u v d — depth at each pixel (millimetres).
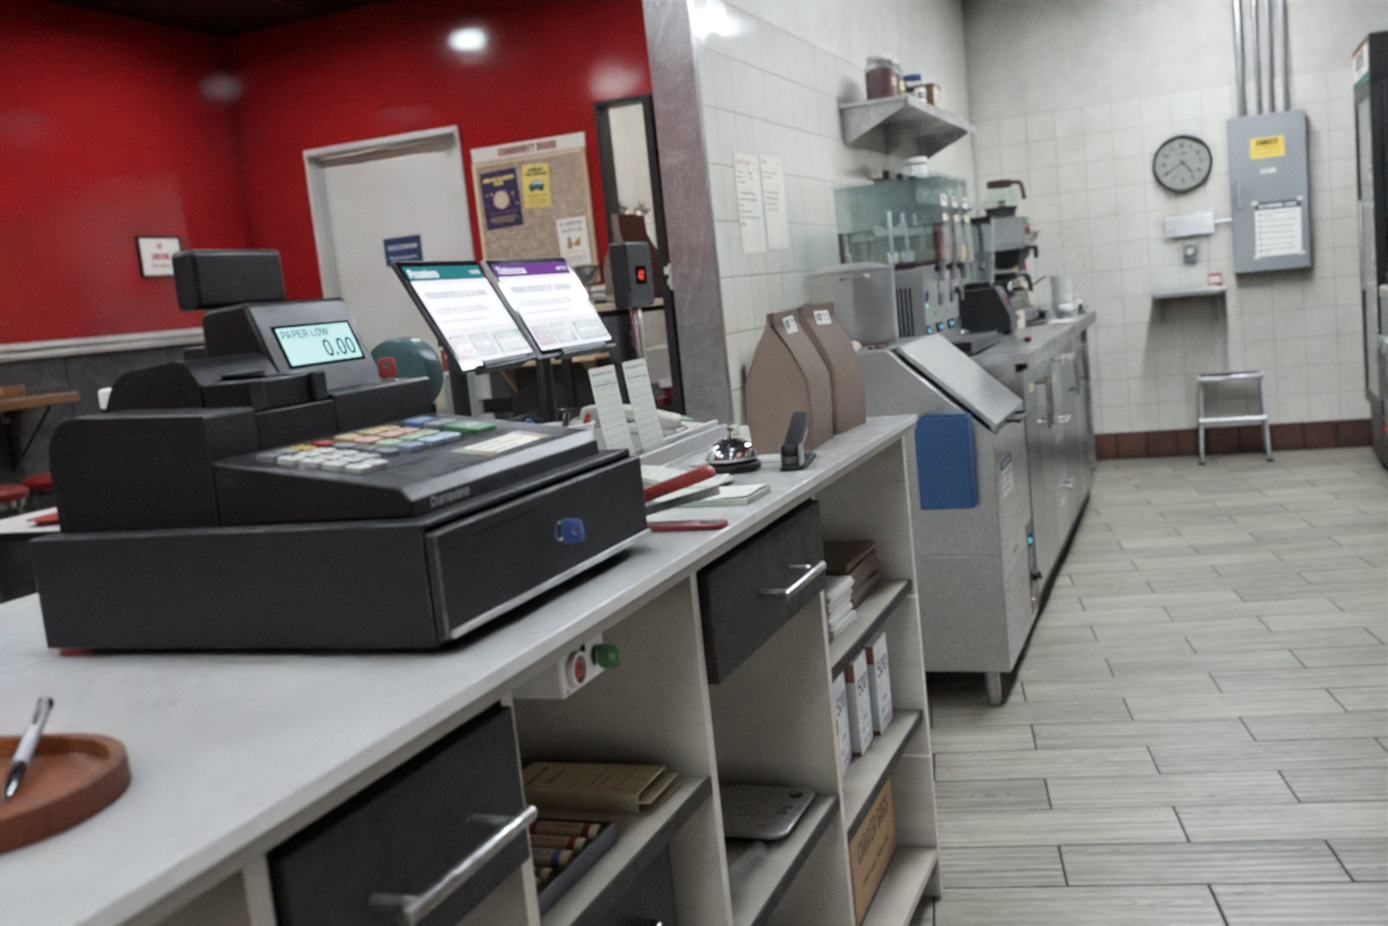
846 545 2413
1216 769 3005
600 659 1222
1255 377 7018
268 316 1345
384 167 6678
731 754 1991
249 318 1322
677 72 3472
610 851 1296
